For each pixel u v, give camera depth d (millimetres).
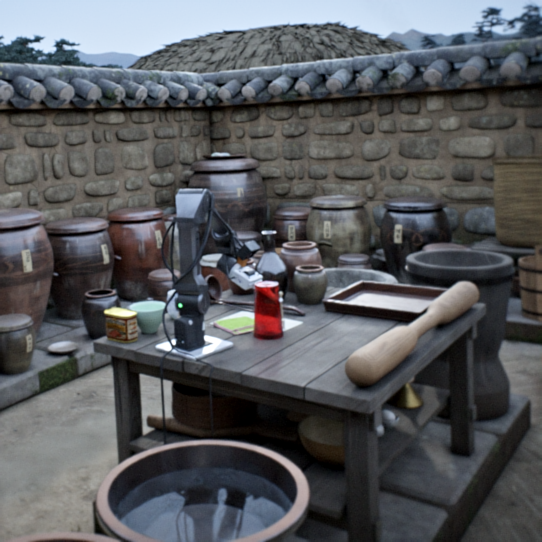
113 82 5169
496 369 2523
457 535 1968
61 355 3459
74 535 1231
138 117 5147
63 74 4640
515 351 3540
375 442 1633
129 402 2069
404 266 4307
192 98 5605
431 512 1933
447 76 4699
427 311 2022
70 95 4481
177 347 1922
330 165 5252
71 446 2718
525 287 3670
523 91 4377
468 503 2049
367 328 2059
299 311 2219
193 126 5678
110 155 4922
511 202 4014
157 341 2044
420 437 2386
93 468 2531
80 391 3289
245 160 5210
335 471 1827
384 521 1901
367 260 4270
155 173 5323
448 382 2515
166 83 5448
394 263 4358
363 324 2101
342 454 1780
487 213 4560
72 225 4026
